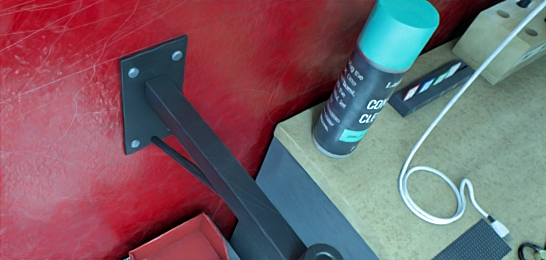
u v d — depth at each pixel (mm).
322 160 482
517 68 564
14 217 394
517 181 475
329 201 490
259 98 461
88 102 324
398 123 515
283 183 563
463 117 525
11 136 308
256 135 534
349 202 455
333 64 488
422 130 511
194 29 319
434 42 609
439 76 513
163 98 324
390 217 447
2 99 275
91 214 470
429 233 438
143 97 348
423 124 516
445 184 470
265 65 413
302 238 581
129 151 403
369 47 356
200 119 314
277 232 270
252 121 497
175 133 325
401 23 318
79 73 294
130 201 495
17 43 246
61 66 280
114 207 486
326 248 243
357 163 482
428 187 468
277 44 393
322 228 527
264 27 361
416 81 530
